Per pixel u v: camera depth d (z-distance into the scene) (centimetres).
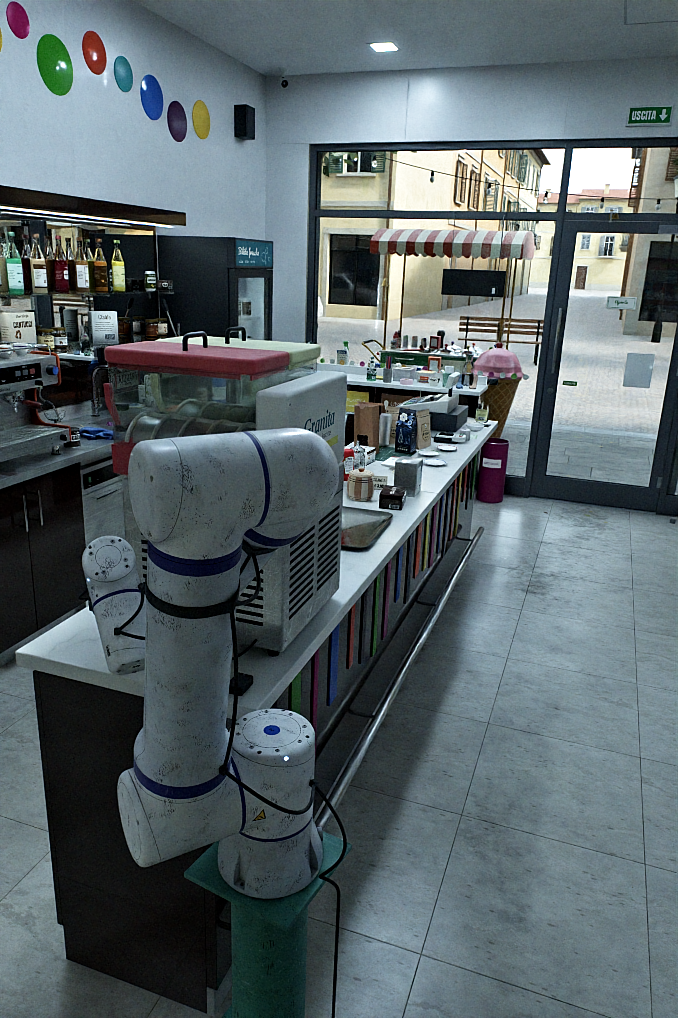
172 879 180.6
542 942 214.1
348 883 231.8
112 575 142.3
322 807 256.1
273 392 157.2
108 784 178.9
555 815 264.3
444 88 568.5
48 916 216.5
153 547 100.4
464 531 472.3
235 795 125.9
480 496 620.4
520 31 473.9
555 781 281.9
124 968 196.3
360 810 263.0
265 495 98.8
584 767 290.6
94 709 173.5
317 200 654.8
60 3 390.8
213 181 556.5
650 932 218.8
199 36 509.9
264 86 610.5
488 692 339.7
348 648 255.9
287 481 100.0
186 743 114.0
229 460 96.5
